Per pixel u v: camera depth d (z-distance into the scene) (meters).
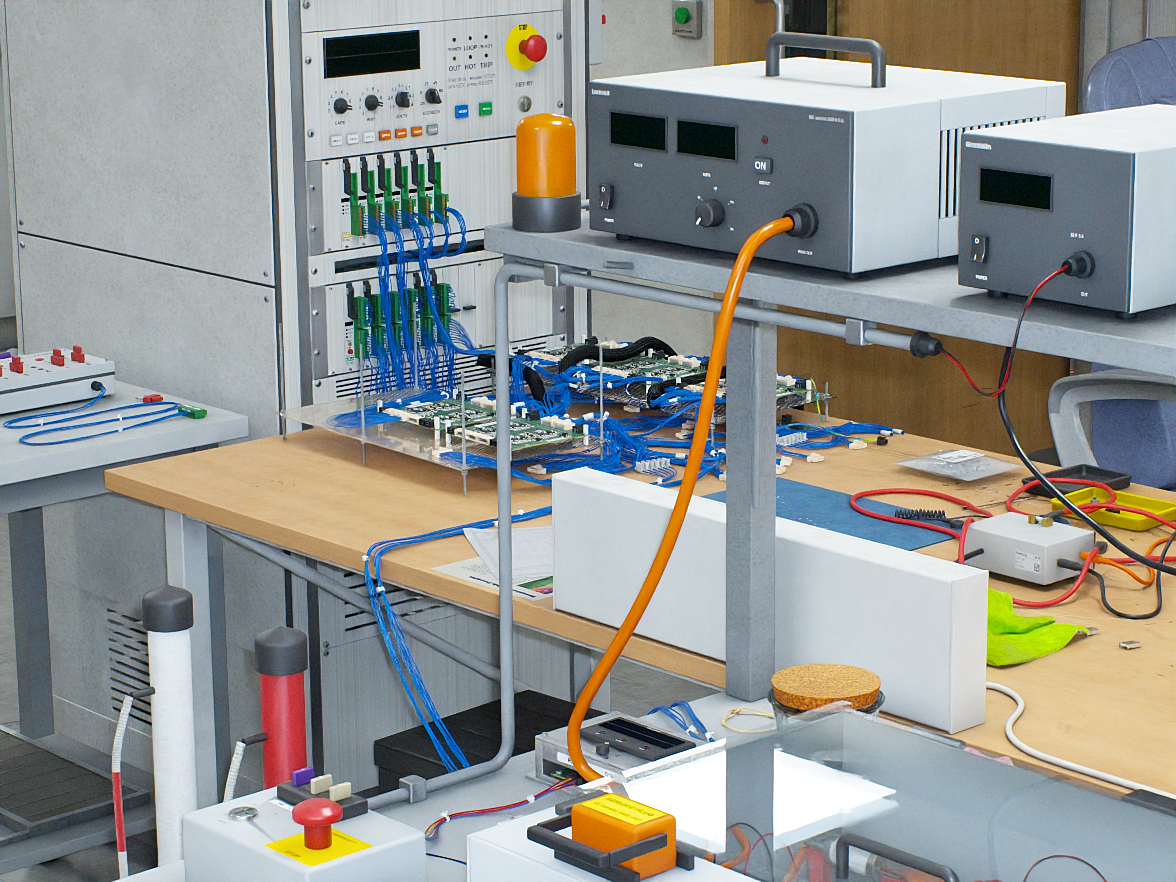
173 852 2.758
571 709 4.051
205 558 3.782
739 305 2.298
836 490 3.600
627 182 2.388
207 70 4.037
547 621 3.112
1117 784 2.570
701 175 2.321
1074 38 6.087
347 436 3.906
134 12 4.149
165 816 2.751
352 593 3.978
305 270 4.034
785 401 3.935
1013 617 2.984
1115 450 5.039
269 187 3.974
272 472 3.714
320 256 4.045
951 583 2.672
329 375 4.204
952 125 2.271
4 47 4.433
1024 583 3.192
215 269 4.102
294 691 2.586
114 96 4.223
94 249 4.338
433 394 3.965
